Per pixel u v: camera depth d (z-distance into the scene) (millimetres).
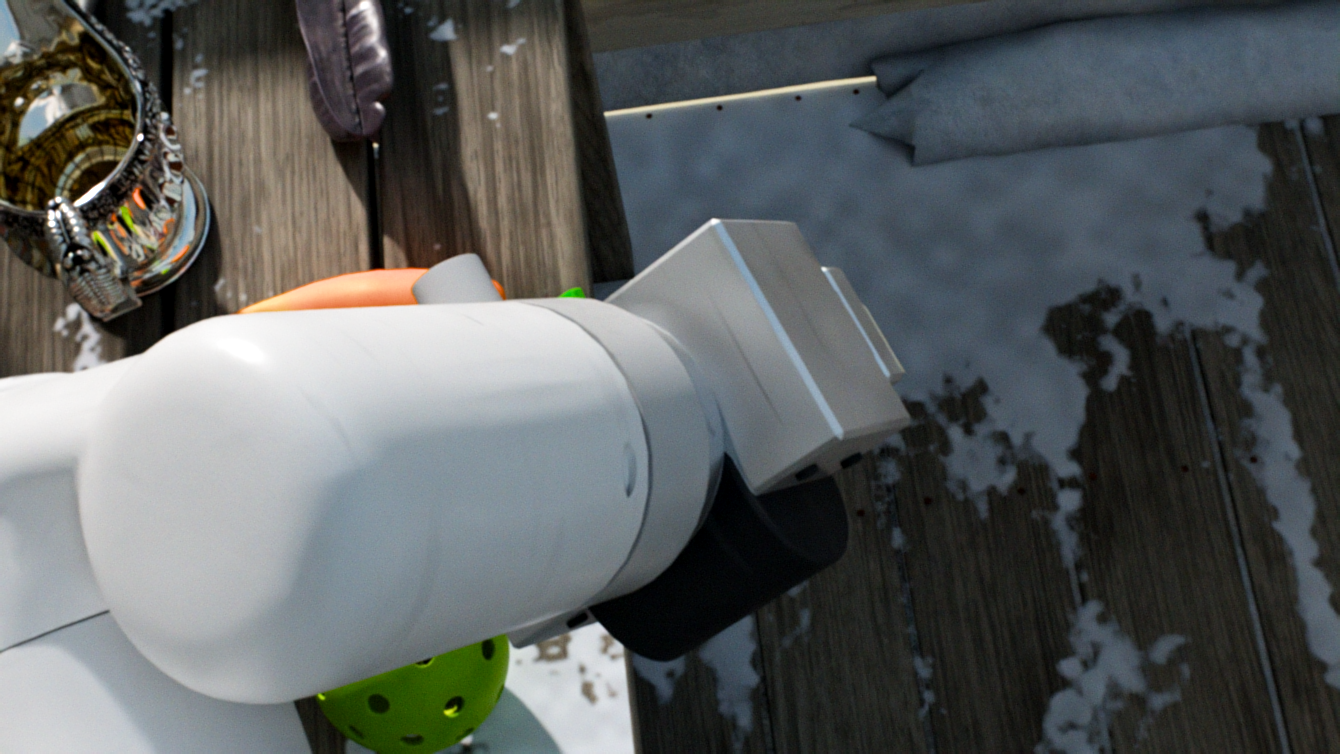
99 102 735
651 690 1460
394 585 318
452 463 330
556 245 748
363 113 743
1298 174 1586
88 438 336
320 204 763
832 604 1475
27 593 349
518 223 753
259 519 312
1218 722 1417
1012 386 1532
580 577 382
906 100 1606
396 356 335
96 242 684
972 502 1498
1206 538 1472
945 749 1426
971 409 1529
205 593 319
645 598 447
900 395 1536
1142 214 1582
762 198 1615
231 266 755
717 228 430
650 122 1651
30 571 349
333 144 773
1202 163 1596
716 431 429
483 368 353
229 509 315
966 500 1500
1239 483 1487
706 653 1467
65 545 348
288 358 316
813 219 1603
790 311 434
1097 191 1593
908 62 1615
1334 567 1455
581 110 1308
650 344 414
